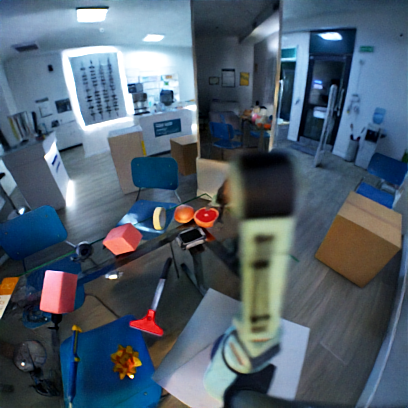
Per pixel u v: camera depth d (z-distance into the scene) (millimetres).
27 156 1550
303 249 1473
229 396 230
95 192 2452
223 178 1934
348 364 662
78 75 2927
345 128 3211
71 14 2053
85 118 3468
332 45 2617
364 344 728
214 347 415
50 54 3486
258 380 250
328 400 536
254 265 152
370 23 1864
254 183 133
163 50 5518
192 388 346
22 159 1522
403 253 1210
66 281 421
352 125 2937
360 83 2561
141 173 1328
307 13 2572
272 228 147
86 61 2880
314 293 1108
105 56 3062
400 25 1510
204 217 744
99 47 2936
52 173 1872
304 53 3180
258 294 170
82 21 2376
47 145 1827
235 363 252
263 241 144
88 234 1702
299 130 4229
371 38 1993
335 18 2280
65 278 420
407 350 476
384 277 1086
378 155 1418
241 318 210
